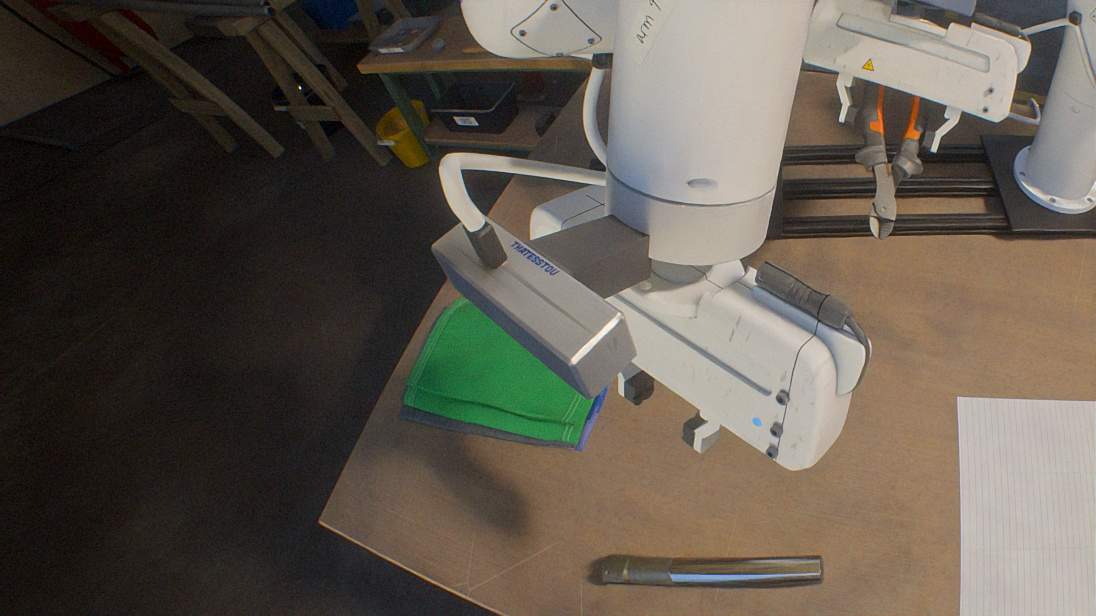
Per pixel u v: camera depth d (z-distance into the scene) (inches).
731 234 9.38
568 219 11.13
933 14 96.39
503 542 20.51
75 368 63.25
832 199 29.32
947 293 25.87
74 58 108.58
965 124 32.30
